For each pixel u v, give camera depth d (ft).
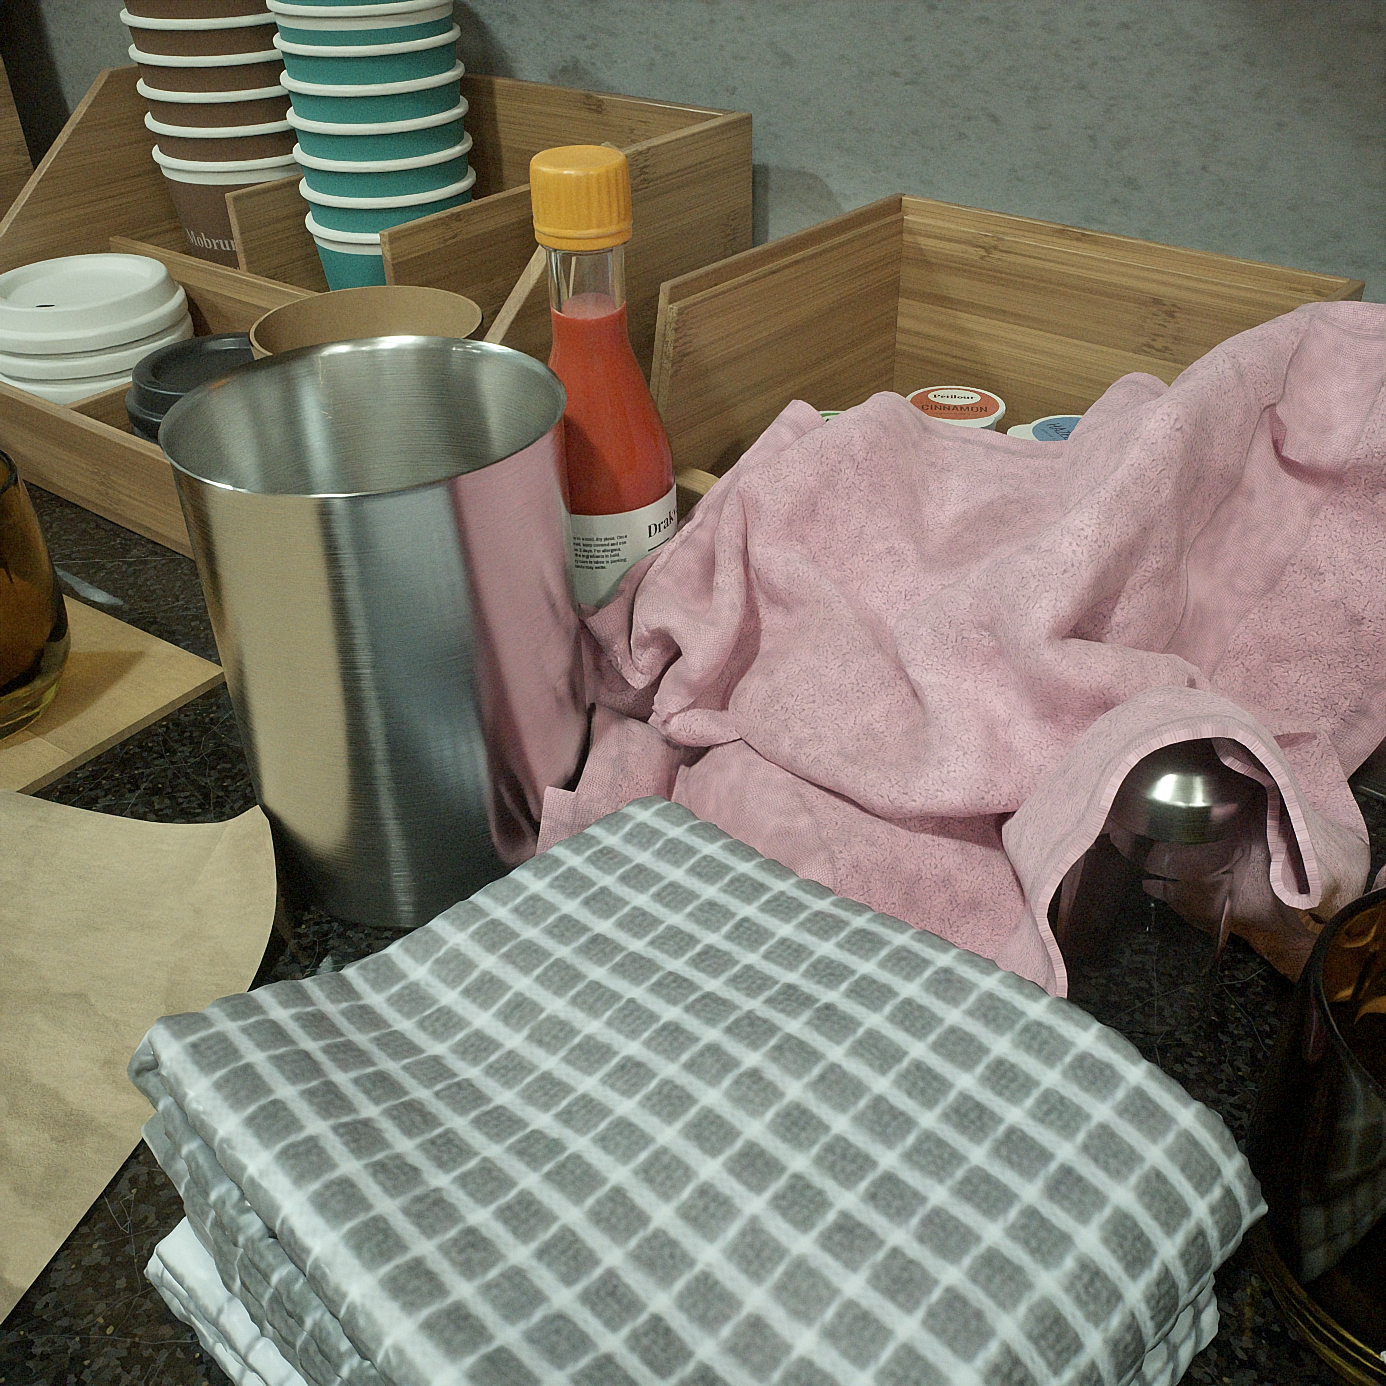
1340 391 1.302
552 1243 0.762
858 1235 0.759
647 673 1.359
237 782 1.487
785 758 1.294
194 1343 0.963
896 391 1.872
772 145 1.958
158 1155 0.897
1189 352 1.576
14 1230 1.034
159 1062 0.849
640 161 1.732
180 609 1.790
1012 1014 0.885
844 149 1.888
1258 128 1.544
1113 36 1.598
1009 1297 0.732
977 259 1.702
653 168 1.756
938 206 1.722
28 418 2.010
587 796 1.195
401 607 1.095
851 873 1.206
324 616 1.095
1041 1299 0.735
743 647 1.428
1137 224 1.680
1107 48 1.608
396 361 1.312
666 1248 0.766
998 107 1.723
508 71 2.208
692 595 1.404
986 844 1.276
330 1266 0.736
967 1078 0.849
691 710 1.375
